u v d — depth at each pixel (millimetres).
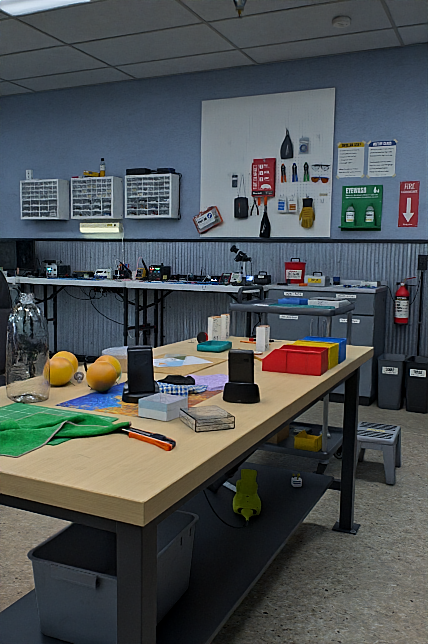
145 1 4030
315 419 4267
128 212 5834
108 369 1588
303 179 5207
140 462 1078
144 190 5704
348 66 4982
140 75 5696
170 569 1531
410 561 2285
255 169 5322
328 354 1995
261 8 4112
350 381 2470
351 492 2512
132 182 5757
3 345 3088
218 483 2303
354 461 2509
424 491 2977
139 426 1304
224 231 5561
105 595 1363
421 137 4798
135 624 1007
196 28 4495
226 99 5434
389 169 4922
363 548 2382
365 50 4896
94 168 6116
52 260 6186
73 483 974
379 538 2469
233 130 5433
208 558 1840
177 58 5170
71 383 1699
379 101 4906
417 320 4922
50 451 1130
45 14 4278
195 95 5579
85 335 6337
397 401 4545
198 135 5603
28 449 1133
